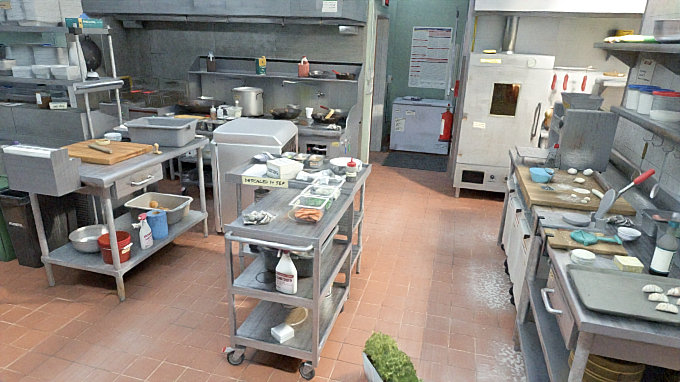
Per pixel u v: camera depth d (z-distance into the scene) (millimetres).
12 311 2891
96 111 3573
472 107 4806
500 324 2915
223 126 3993
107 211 2797
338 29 5308
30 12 3246
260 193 3238
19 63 3724
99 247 3138
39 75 3481
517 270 2986
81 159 2975
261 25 5553
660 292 1633
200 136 3717
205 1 4450
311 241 2056
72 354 2527
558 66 5125
